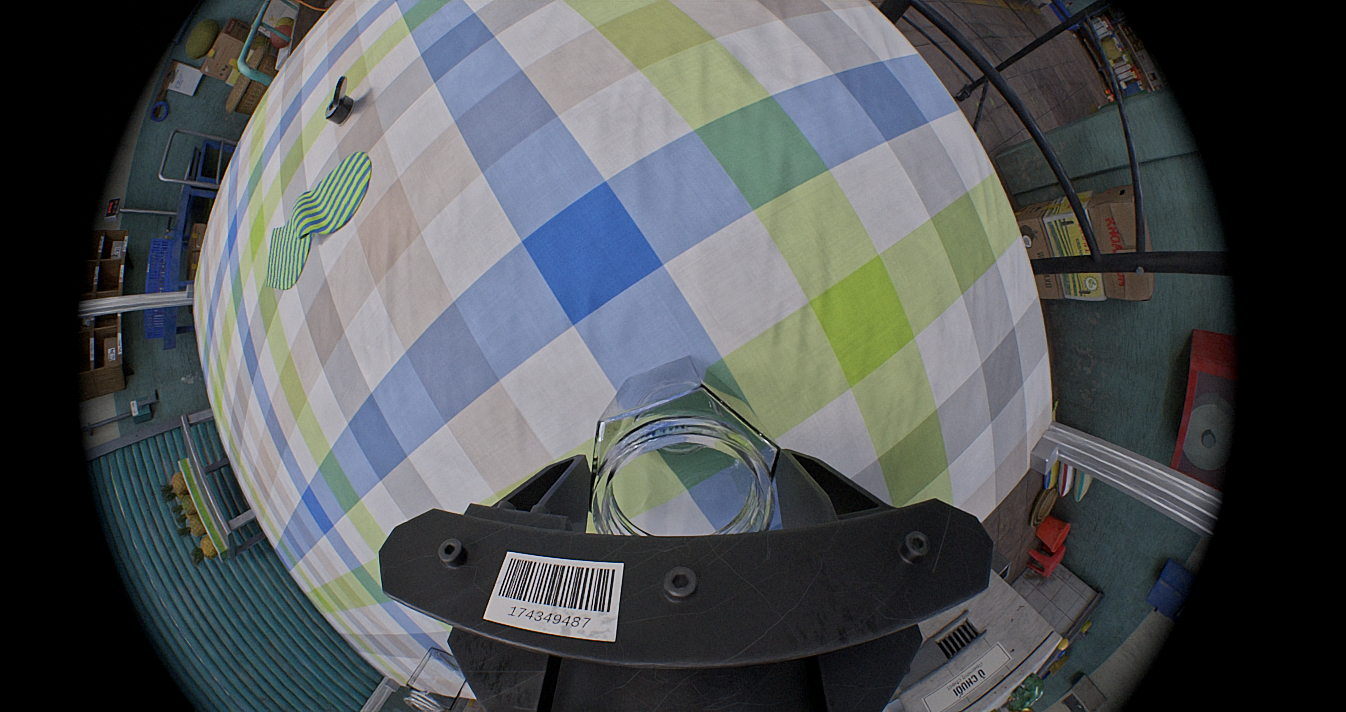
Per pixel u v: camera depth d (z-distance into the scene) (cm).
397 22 14.1
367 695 69.2
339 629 31.6
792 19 14.1
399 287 18.7
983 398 17.9
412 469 21.0
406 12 13.9
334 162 17.0
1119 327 37.1
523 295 18.4
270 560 72.6
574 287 18.2
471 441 20.1
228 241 18.8
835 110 15.5
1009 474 18.8
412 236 18.0
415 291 18.6
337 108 14.3
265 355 20.8
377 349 19.5
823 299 17.6
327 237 18.2
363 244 18.2
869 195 16.4
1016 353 17.1
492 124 16.6
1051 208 51.1
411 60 15.3
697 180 16.9
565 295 18.3
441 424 20.1
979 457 18.7
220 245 19.0
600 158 16.9
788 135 16.1
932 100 14.3
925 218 16.2
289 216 18.0
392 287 18.7
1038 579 87.6
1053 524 85.2
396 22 14.1
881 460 19.0
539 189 17.3
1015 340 16.9
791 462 9.6
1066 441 14.4
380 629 27.7
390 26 14.2
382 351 19.5
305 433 21.8
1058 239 50.8
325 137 16.5
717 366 18.5
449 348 19.1
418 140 16.8
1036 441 18.1
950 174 15.4
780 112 15.8
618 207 17.4
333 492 22.7
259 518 28.3
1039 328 16.5
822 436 18.9
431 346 19.2
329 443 21.5
